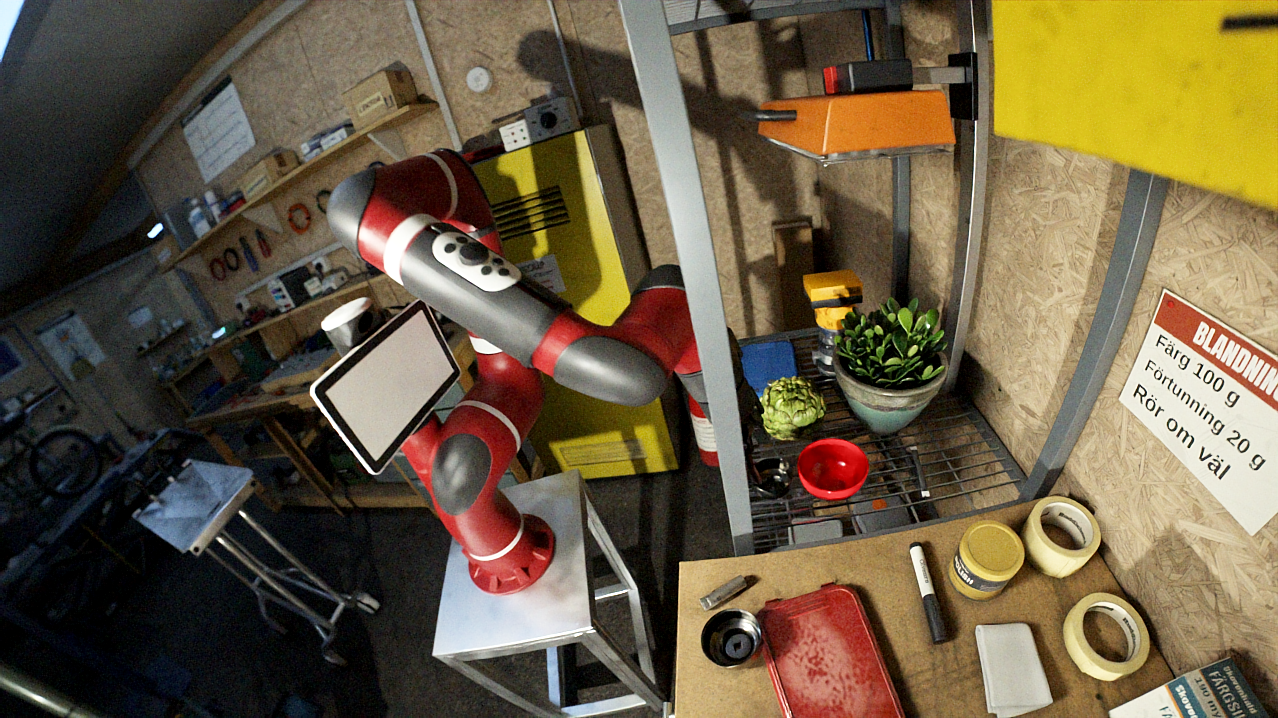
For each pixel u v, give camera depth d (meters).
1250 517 0.174
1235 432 0.193
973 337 0.682
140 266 3.253
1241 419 0.187
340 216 0.406
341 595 1.374
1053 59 0.134
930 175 0.712
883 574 0.469
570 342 0.395
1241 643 0.163
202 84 1.217
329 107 1.386
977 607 0.390
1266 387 0.164
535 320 0.392
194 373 3.985
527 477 1.790
